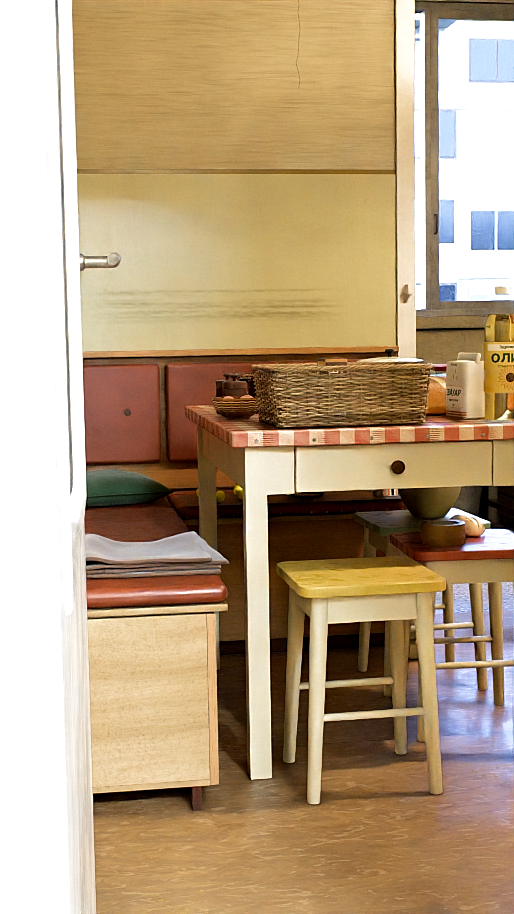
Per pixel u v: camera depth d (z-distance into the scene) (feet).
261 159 13.219
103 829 8.052
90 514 11.527
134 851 7.699
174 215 13.138
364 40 13.263
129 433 13.059
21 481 2.968
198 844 7.788
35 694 3.021
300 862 7.500
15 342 2.936
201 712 8.284
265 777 8.905
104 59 12.882
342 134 13.322
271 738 9.797
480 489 18.908
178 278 13.205
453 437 8.774
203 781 8.330
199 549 8.896
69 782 3.284
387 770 9.043
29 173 2.903
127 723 8.216
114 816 8.266
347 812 8.265
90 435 13.001
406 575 8.580
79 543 4.237
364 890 7.111
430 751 8.526
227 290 13.294
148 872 7.396
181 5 12.946
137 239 13.104
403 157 13.404
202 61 13.032
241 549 12.158
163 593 8.185
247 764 9.217
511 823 8.037
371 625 12.428
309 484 8.772
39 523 2.983
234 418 9.705
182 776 8.305
